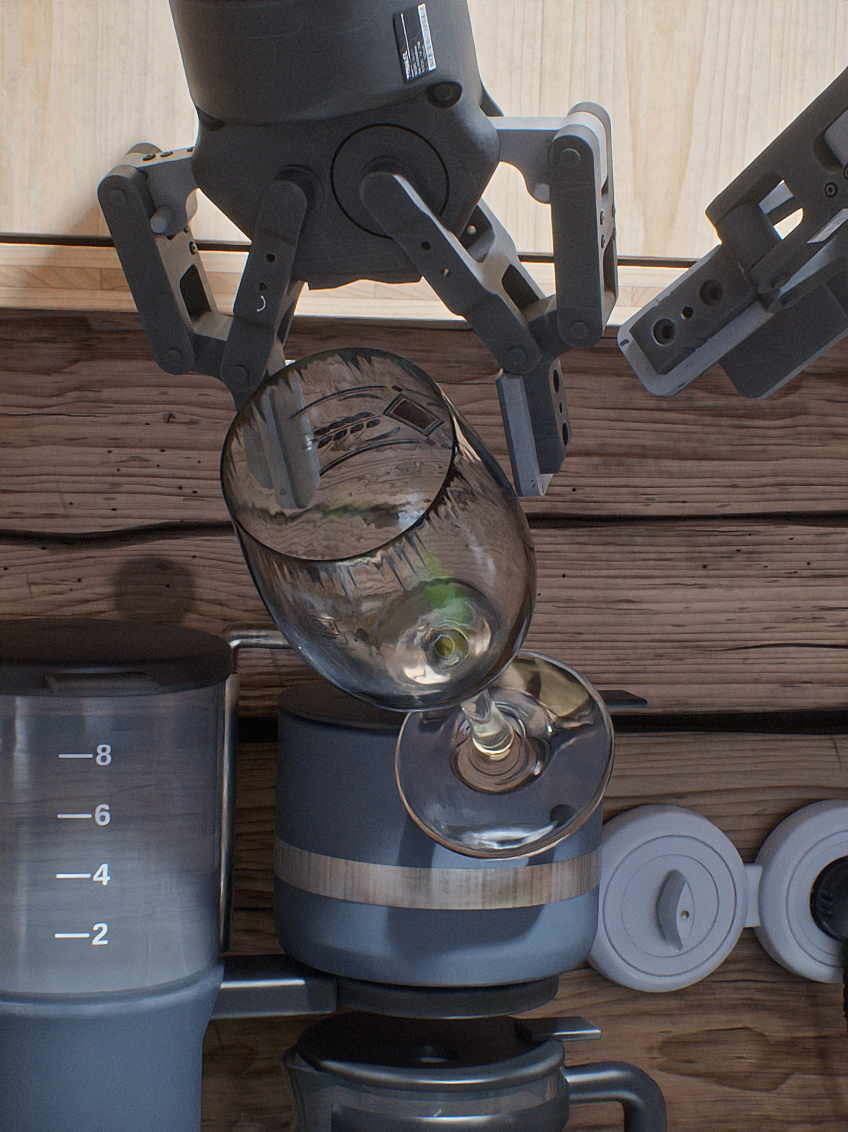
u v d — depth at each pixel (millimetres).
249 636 1091
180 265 729
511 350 705
